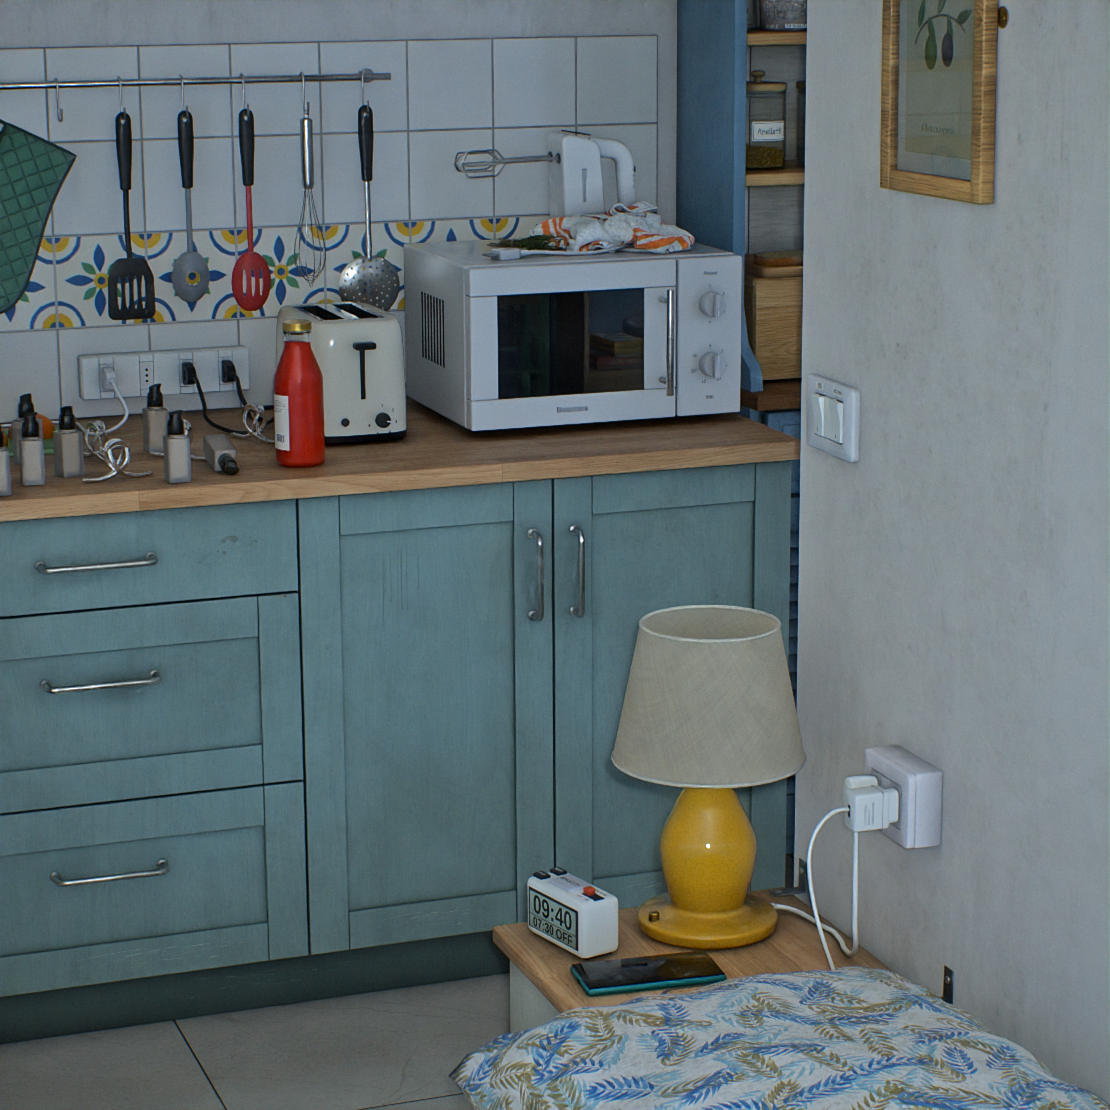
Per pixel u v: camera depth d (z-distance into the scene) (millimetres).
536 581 4179
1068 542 2507
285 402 4047
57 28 4343
